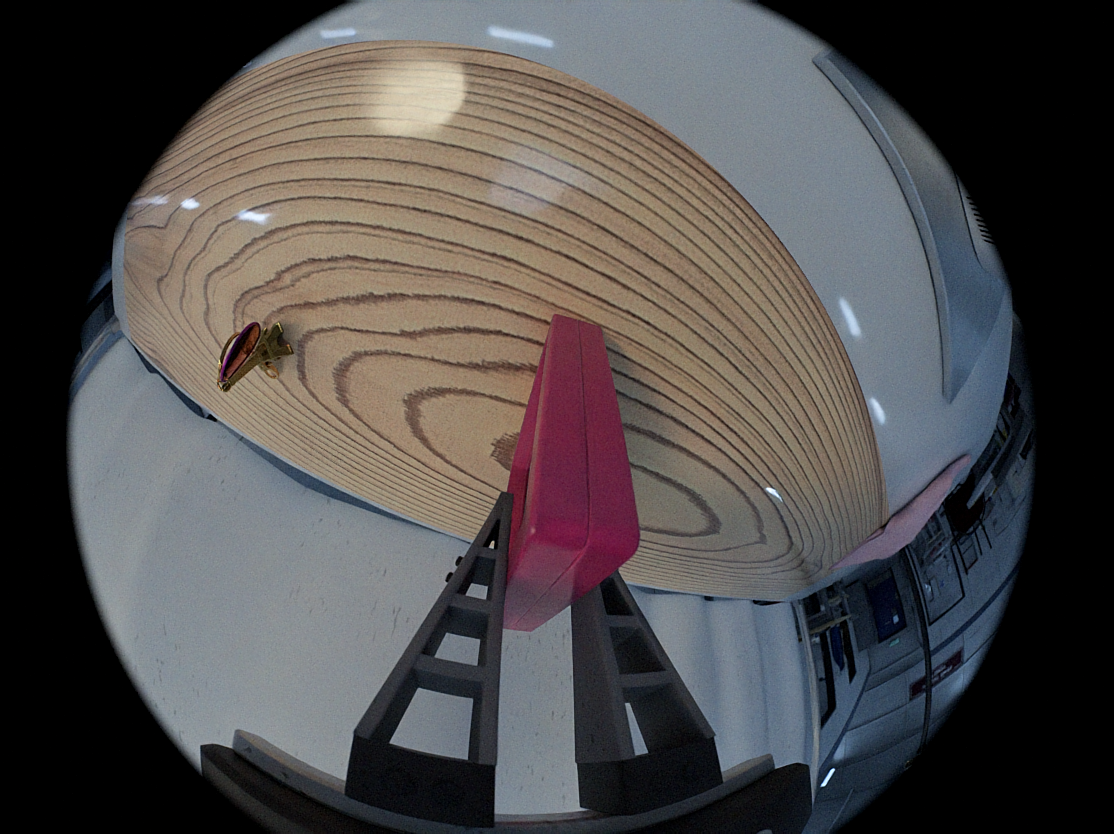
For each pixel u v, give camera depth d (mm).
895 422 134
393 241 90
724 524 224
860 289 82
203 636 79
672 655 304
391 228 86
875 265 69
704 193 73
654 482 185
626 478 58
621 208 82
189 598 86
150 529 73
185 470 128
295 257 87
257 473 192
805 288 89
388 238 89
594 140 65
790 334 106
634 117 56
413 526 251
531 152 69
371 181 71
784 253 82
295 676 117
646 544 248
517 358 129
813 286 90
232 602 120
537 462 55
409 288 105
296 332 115
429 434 164
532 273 102
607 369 87
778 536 246
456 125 59
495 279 104
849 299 88
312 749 79
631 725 212
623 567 286
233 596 124
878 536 262
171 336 94
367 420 159
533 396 132
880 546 283
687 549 257
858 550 310
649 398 140
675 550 258
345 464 191
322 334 118
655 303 107
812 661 401
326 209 75
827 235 71
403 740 124
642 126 59
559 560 51
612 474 57
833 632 2324
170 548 88
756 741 231
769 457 165
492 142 66
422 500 215
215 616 100
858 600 3677
